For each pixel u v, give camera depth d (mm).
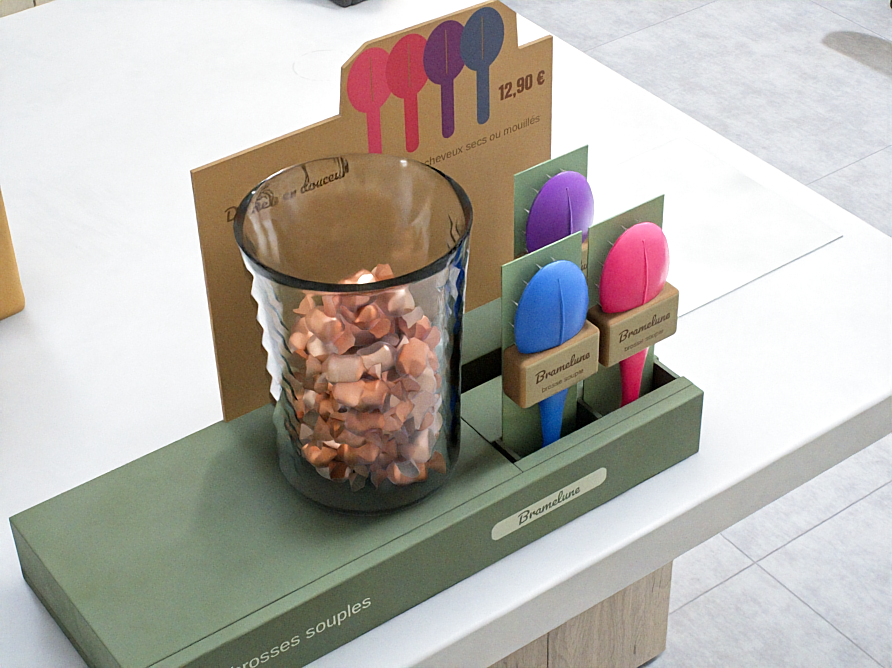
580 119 1687
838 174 2962
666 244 1198
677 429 1265
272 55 1804
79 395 1368
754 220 1538
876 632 2133
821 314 1429
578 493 1229
